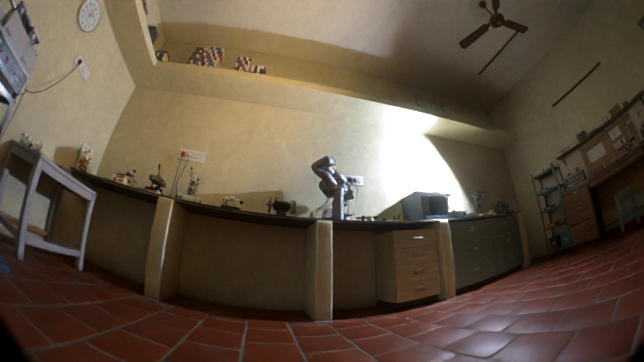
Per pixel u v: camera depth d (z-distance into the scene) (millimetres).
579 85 2049
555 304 542
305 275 1777
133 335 426
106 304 556
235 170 2128
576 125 2106
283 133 2498
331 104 2606
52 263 547
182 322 784
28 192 448
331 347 780
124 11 1360
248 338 803
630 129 1145
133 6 1348
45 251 620
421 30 2714
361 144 2714
